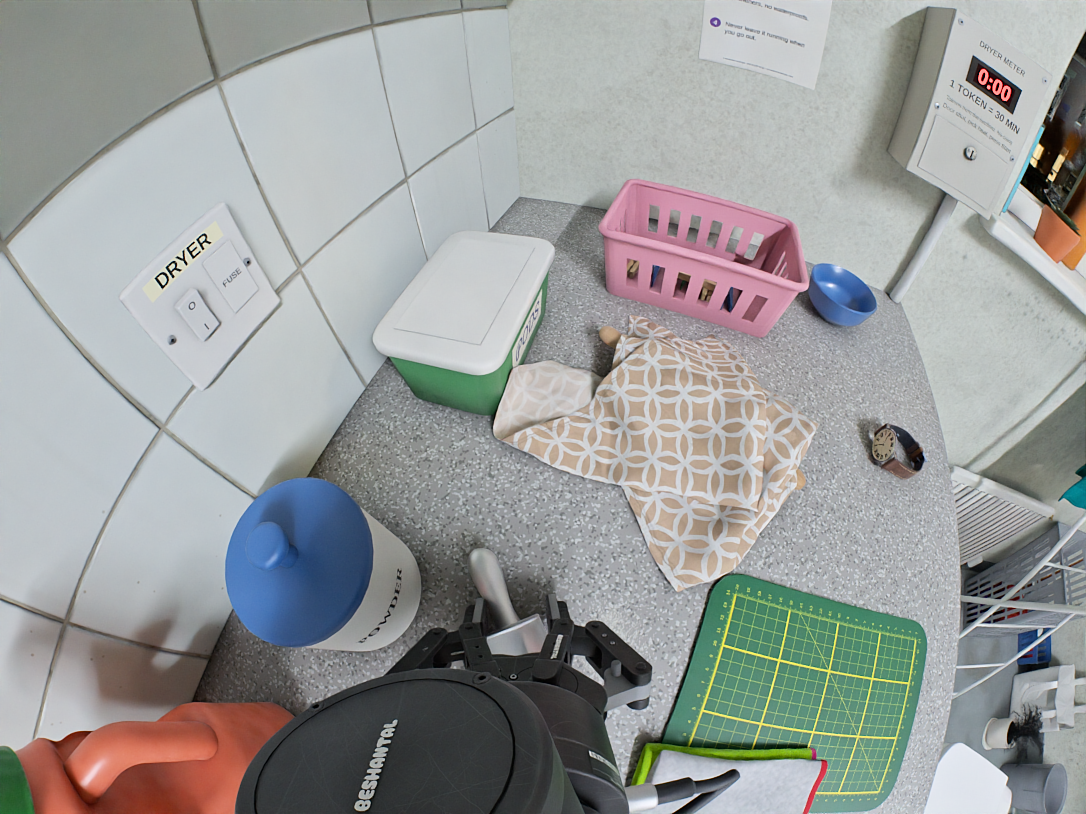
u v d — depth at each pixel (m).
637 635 0.249
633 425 0.326
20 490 0.084
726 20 0.288
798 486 0.279
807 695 0.203
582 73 0.411
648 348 0.343
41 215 0.072
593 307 0.439
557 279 0.471
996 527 0.598
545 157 0.535
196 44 0.107
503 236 0.377
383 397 0.379
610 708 0.153
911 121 0.242
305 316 0.281
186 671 0.201
